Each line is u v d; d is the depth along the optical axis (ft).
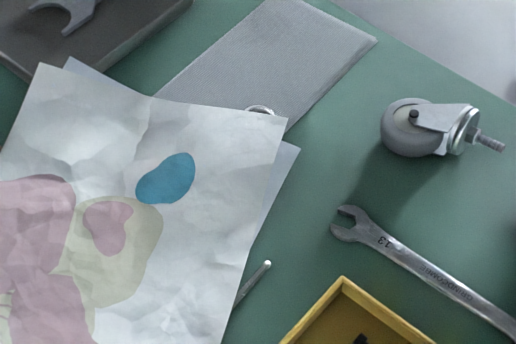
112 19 2.393
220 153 2.032
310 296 1.869
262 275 1.900
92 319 1.812
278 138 2.052
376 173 2.080
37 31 2.360
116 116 2.151
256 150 2.032
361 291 1.808
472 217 2.003
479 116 2.102
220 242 1.918
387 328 1.812
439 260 1.929
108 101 2.167
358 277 1.899
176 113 2.145
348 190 2.047
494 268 1.918
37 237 1.942
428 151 2.066
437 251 1.944
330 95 2.237
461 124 2.029
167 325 1.798
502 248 1.951
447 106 2.082
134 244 1.928
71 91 2.163
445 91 2.250
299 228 1.978
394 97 2.235
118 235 1.946
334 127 2.169
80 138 2.112
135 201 2.009
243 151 2.032
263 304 1.855
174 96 2.219
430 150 2.068
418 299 1.867
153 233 1.944
